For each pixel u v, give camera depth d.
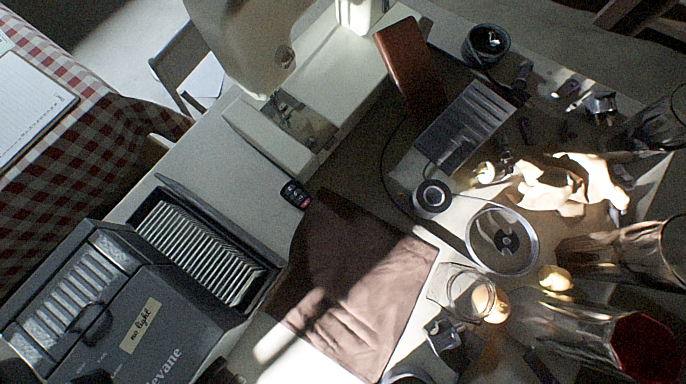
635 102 0.506
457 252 0.439
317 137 0.440
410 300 0.423
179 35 0.603
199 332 0.317
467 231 0.440
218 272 0.365
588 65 1.385
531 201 0.419
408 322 0.416
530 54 0.543
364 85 0.464
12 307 0.332
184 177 0.495
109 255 0.345
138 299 0.329
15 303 0.333
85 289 0.335
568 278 0.398
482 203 0.463
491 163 0.439
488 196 0.466
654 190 0.460
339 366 0.403
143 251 0.377
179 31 0.603
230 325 0.340
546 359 0.397
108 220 0.477
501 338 0.406
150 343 0.315
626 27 1.440
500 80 0.529
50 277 0.341
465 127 0.461
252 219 0.469
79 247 0.352
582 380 1.012
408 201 0.468
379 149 0.497
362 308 0.422
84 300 0.331
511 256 0.438
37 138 0.522
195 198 0.420
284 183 0.485
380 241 0.450
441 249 0.444
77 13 1.598
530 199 0.418
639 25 1.369
